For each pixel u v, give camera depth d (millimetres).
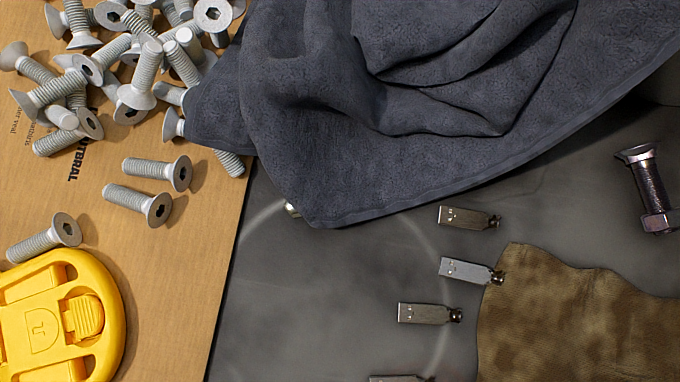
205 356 291
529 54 272
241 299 303
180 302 298
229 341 298
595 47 247
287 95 261
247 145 291
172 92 305
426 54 291
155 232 306
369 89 298
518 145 296
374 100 303
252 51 265
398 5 282
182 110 293
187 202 310
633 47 234
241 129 285
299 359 296
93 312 283
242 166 305
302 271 306
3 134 319
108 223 307
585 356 293
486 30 263
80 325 281
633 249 310
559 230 312
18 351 277
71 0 307
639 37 230
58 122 284
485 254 309
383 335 299
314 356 296
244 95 263
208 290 299
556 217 314
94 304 284
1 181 312
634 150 300
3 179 313
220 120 283
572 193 317
